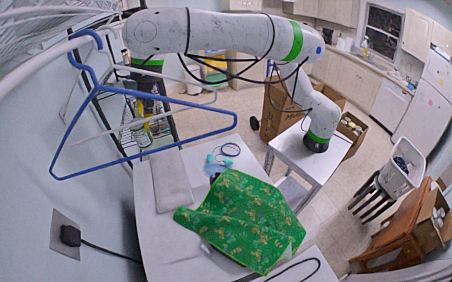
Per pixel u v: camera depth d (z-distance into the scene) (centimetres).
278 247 41.4
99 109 63.8
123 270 40.8
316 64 303.9
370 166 150.3
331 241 100.9
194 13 26.8
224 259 41.6
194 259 41.7
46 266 11.8
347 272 74.9
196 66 265.6
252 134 207.6
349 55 214.8
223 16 29.3
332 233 106.1
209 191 56.3
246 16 30.7
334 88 286.2
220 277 37.0
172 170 67.9
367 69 194.0
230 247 41.0
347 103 257.1
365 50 209.9
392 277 27.8
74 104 48.3
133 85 43.3
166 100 23.6
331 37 250.9
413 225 35.7
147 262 39.7
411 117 127.3
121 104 115.3
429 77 80.8
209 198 56.4
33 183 19.9
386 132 190.9
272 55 36.9
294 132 87.6
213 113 246.0
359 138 129.1
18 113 18.0
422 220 28.9
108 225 48.3
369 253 62.5
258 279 35.9
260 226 44.9
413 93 119.3
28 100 22.1
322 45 36.7
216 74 280.4
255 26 30.8
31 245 11.2
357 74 217.6
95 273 26.4
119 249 46.9
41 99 28.0
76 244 23.7
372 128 201.1
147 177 66.3
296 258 39.3
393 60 168.7
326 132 67.0
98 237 38.4
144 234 47.4
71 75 46.9
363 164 154.6
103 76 26.0
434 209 26.9
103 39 87.5
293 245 42.4
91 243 30.4
